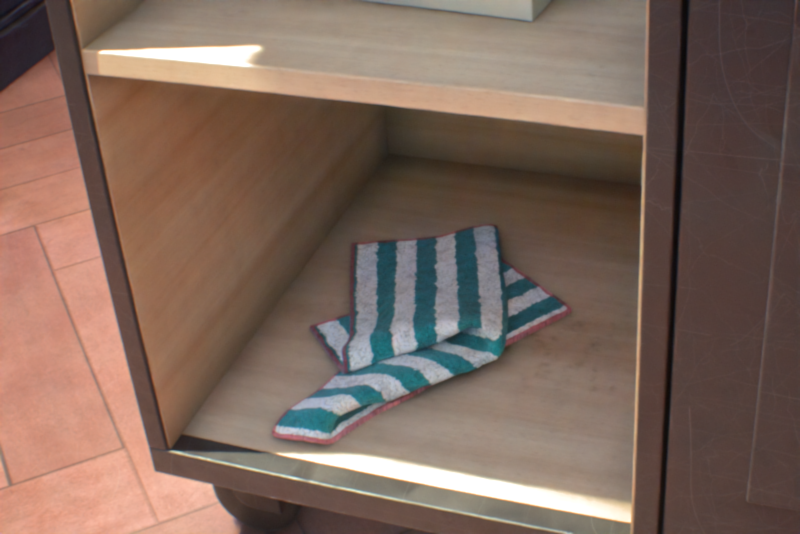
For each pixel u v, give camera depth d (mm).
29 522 1242
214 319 1165
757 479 935
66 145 1880
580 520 1039
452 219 1410
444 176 1486
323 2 958
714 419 922
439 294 1249
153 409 1088
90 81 922
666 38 773
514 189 1459
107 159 959
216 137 1121
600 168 1463
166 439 1110
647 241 855
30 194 1766
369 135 1465
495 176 1483
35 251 1646
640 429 945
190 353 1129
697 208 832
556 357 1211
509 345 1227
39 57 2125
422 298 1242
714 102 788
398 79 848
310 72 862
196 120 1083
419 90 846
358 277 1317
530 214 1415
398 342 1176
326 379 1191
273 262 1270
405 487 1074
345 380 1168
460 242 1348
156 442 1111
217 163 1130
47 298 1559
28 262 1625
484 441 1118
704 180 819
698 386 910
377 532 1231
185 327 1114
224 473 1107
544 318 1254
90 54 906
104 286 1577
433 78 847
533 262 1339
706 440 935
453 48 884
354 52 884
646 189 834
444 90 841
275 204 1256
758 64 766
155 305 1059
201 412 1155
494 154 1492
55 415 1377
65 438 1346
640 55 869
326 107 1340
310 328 1250
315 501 1092
